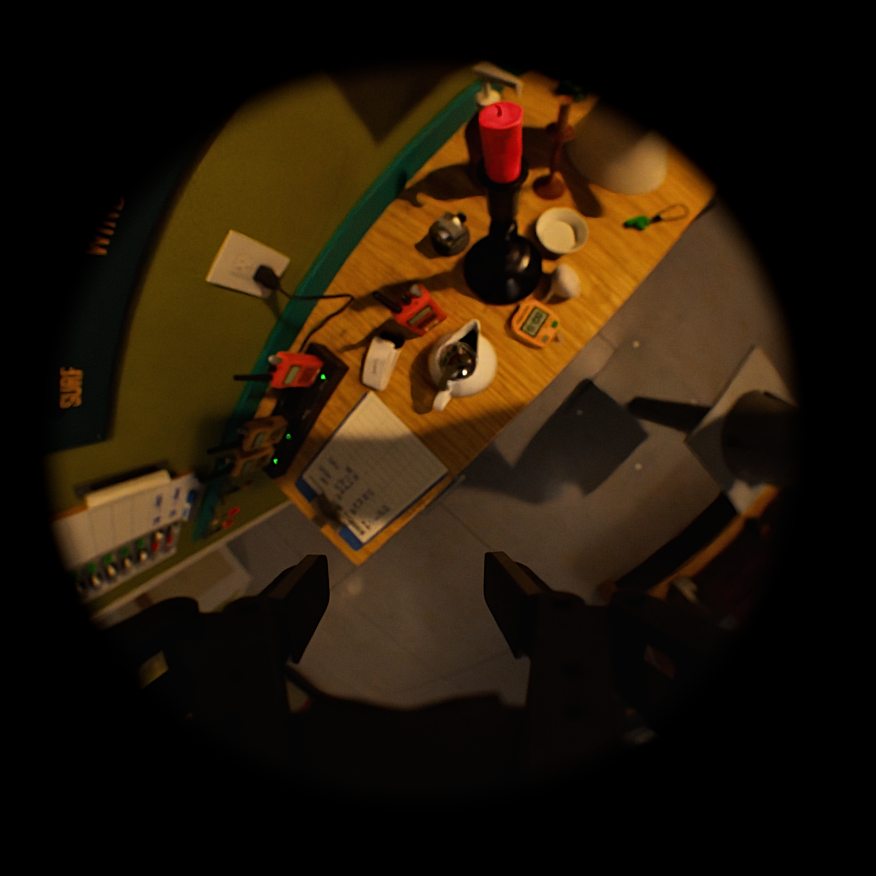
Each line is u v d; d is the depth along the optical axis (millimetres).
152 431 391
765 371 414
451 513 1506
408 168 382
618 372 1120
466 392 411
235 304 376
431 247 434
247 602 53
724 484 496
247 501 986
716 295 896
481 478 1419
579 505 1301
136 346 273
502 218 238
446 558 1575
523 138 341
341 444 556
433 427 499
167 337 310
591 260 368
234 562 2197
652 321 1034
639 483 1191
